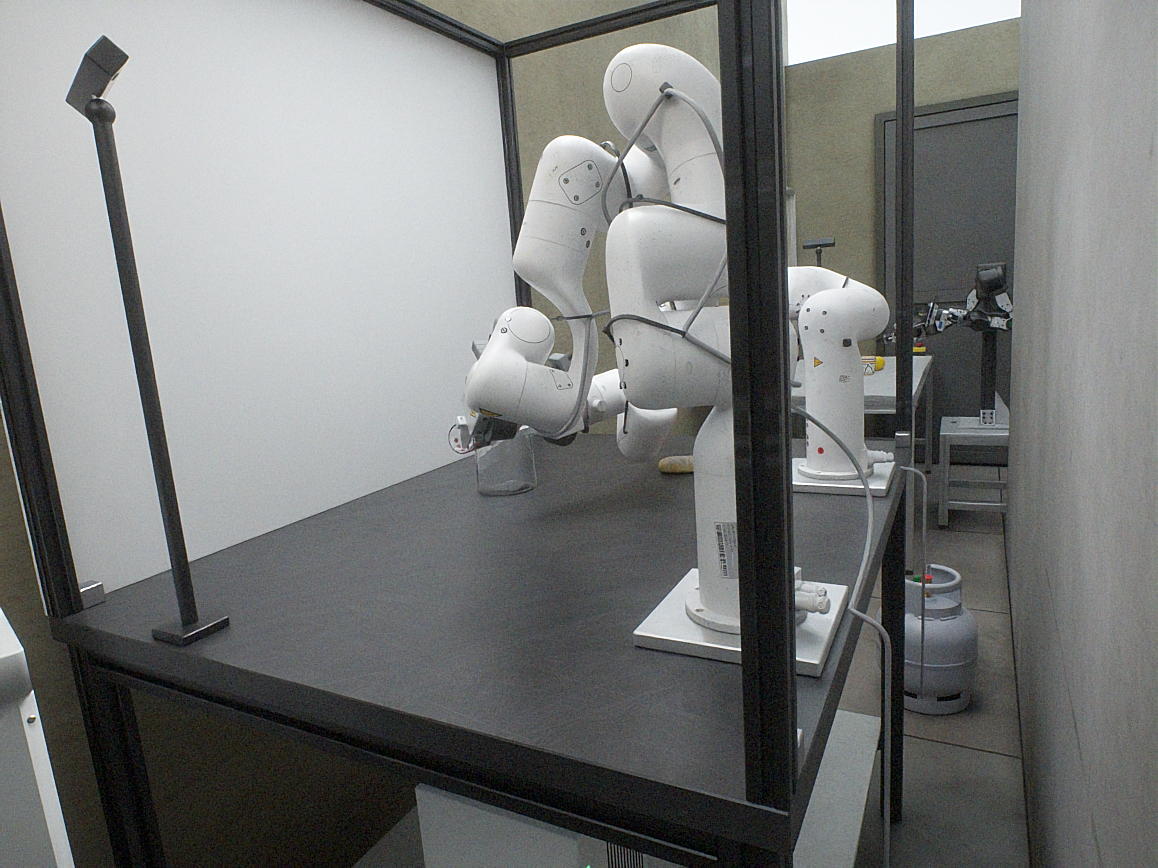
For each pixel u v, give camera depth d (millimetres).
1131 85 694
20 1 889
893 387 3196
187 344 1094
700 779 529
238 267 1168
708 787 520
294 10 1253
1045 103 1660
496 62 1784
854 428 1222
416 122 1536
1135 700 616
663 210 698
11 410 873
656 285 691
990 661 2303
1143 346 623
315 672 732
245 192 1176
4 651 621
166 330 1064
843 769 1500
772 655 471
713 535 722
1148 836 556
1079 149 1062
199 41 1099
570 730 601
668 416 1170
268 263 1218
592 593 875
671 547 1011
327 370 1336
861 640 2503
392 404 1489
